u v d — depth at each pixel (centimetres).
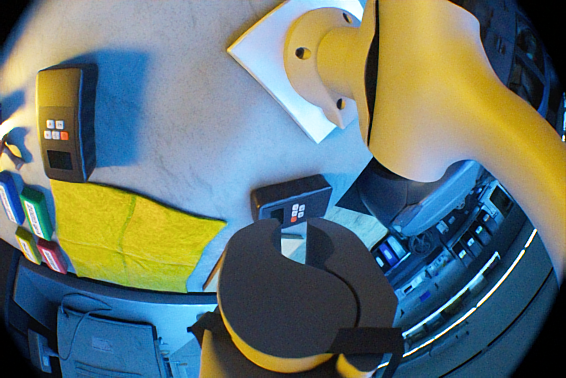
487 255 181.3
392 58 7.0
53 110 7.0
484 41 47.1
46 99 6.0
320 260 11.1
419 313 272.1
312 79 14.6
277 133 21.1
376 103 10.2
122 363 23.0
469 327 101.7
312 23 11.6
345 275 6.4
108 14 6.7
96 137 12.9
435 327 191.3
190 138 17.7
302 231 36.6
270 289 6.0
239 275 6.7
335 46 10.9
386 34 6.6
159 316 38.8
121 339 29.1
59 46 5.3
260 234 10.4
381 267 357.3
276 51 13.7
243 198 25.5
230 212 26.1
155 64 12.0
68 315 20.8
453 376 46.4
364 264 6.8
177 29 10.9
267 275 6.7
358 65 9.5
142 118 14.4
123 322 34.0
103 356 20.4
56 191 12.4
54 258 14.7
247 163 22.2
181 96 14.8
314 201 26.3
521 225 124.0
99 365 17.0
